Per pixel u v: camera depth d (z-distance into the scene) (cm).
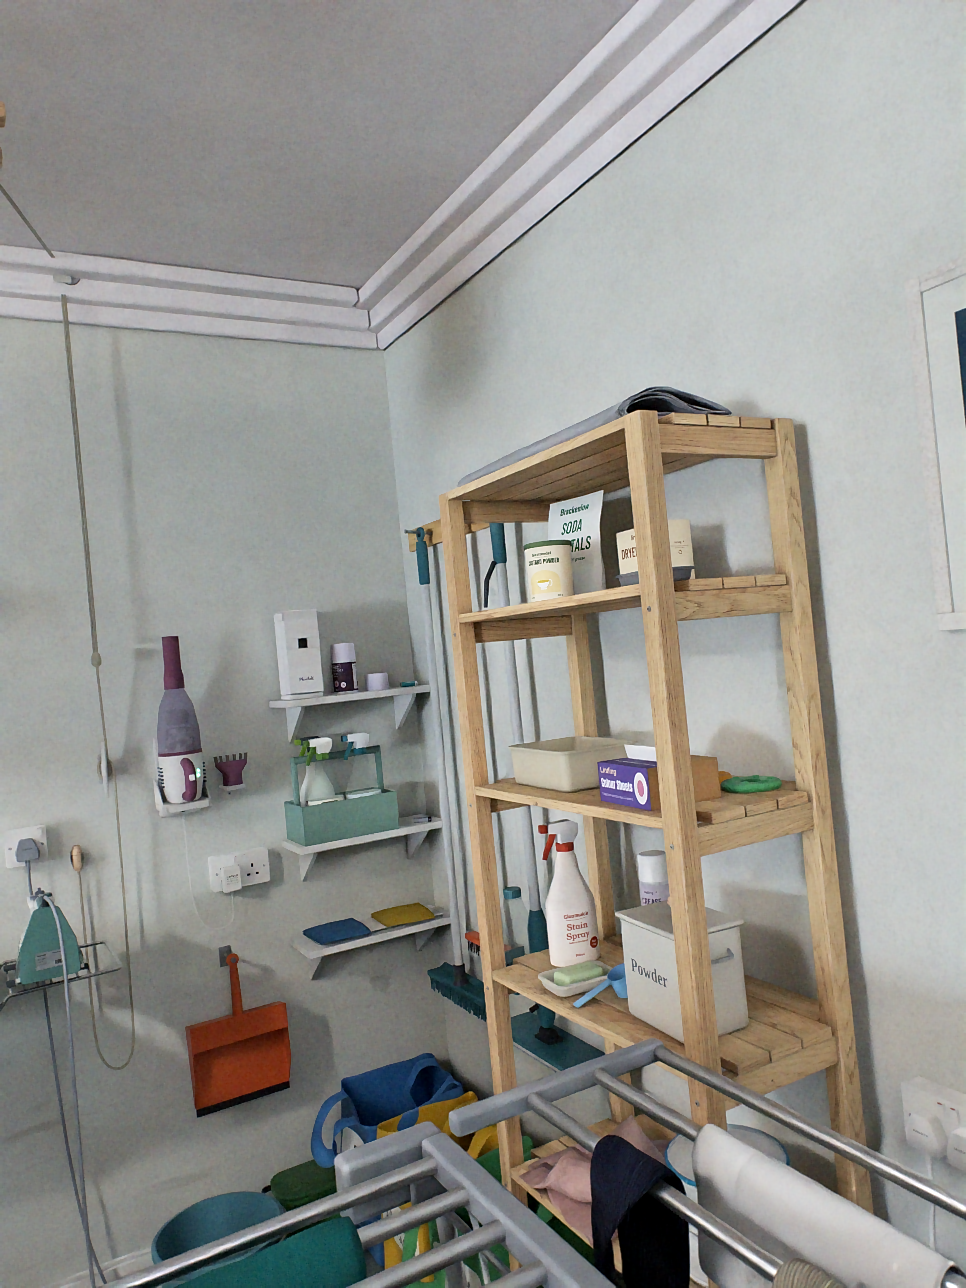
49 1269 216.0
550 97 174.3
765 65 143.6
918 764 129.3
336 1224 83.6
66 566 226.3
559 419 197.4
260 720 247.1
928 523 122.7
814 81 136.1
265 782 246.8
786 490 137.4
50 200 198.2
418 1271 79.3
